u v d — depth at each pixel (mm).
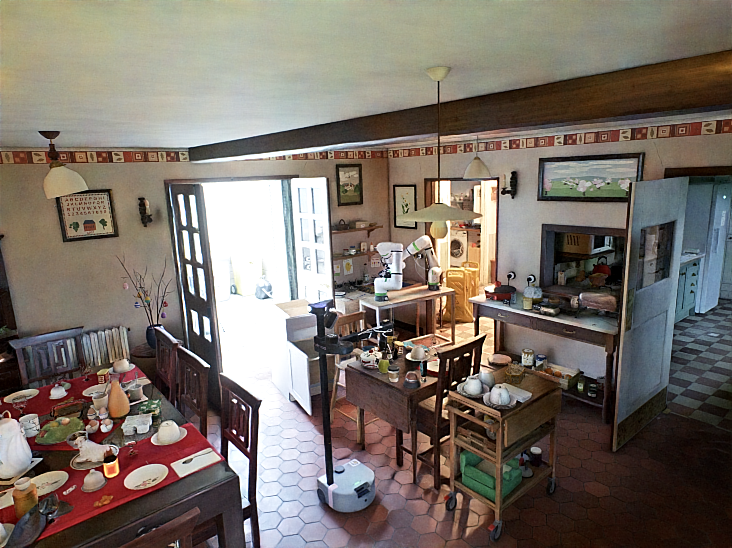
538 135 4742
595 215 4440
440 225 1551
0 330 3865
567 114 1790
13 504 2250
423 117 2328
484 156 5270
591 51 1333
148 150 4553
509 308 4654
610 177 4279
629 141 4118
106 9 859
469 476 3039
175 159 4721
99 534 2045
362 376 3554
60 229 4195
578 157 4447
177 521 1662
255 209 9193
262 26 985
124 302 4604
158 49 1132
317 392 4891
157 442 2691
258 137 3646
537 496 3273
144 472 2432
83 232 4304
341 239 6155
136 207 4556
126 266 4571
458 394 2950
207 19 930
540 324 4476
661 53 1403
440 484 3372
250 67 1350
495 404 2807
